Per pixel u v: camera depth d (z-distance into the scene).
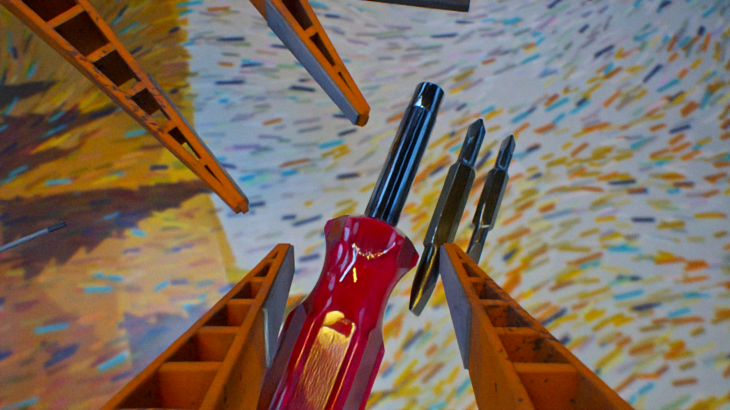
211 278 0.441
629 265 0.441
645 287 0.435
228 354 0.101
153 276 0.442
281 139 0.488
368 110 0.172
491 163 0.477
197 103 0.503
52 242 0.454
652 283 0.436
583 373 0.094
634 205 0.461
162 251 0.450
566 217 0.457
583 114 0.494
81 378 0.413
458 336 0.134
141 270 0.444
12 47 0.529
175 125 0.160
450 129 0.490
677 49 0.520
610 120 0.492
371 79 0.511
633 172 0.472
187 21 0.539
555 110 0.496
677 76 0.508
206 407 0.085
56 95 0.508
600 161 0.477
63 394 0.409
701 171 0.472
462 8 0.534
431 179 0.472
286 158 0.481
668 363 0.413
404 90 0.506
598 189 0.467
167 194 0.469
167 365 0.097
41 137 0.491
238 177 0.475
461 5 0.531
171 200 0.467
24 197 0.470
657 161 0.476
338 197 0.467
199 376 0.096
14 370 0.416
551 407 0.098
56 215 0.463
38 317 0.431
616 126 0.489
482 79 0.510
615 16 0.535
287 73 0.515
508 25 0.533
